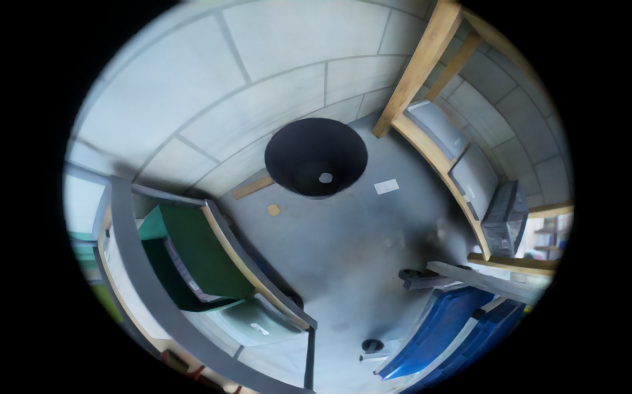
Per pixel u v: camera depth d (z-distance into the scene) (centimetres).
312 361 15.0
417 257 56.1
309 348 21.0
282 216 61.9
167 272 29.8
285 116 43.5
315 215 62.1
